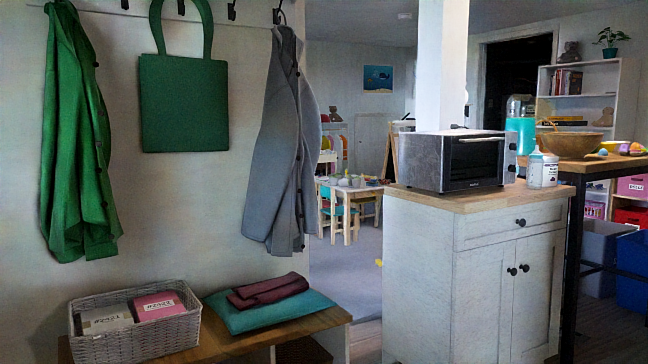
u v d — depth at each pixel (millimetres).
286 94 1639
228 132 1672
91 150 1353
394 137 4222
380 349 2252
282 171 1651
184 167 1646
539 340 1972
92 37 1449
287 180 1660
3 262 1409
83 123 1341
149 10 1484
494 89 8296
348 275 3249
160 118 1543
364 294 2915
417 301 1839
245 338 1458
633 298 2657
